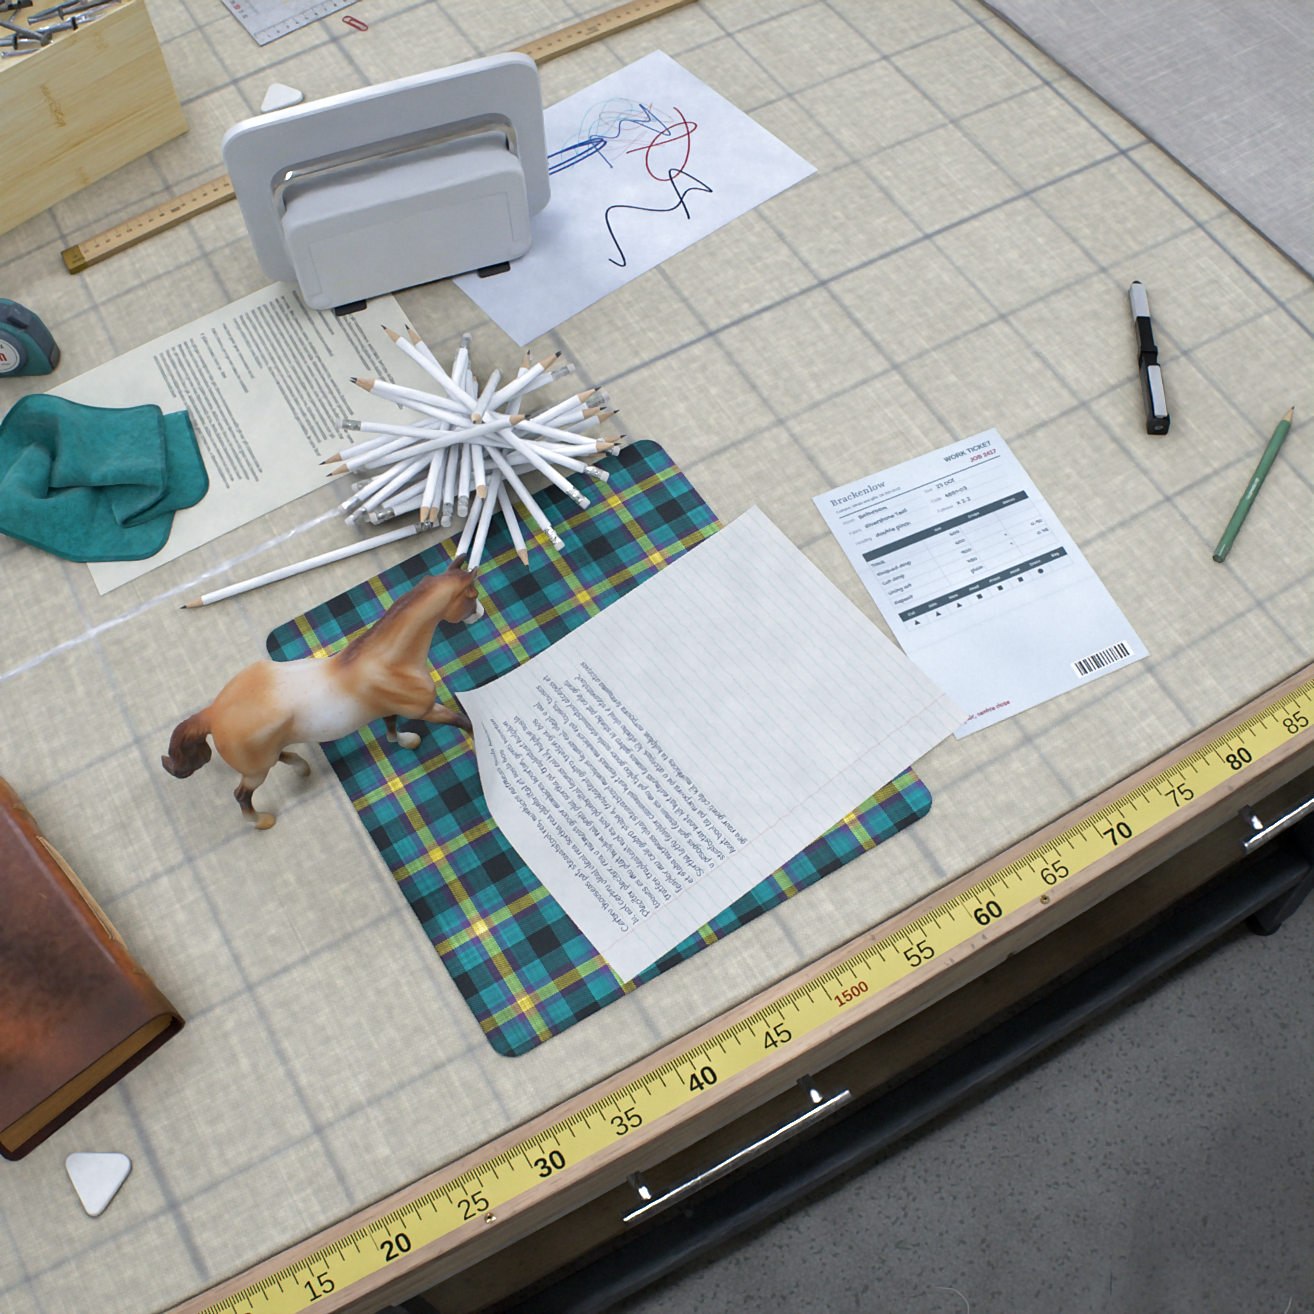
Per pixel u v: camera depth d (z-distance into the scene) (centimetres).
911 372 120.0
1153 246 125.6
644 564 112.3
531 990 97.4
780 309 123.7
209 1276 89.5
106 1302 88.8
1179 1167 176.7
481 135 118.0
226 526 115.9
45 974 95.2
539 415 112.7
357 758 105.8
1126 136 132.2
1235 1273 170.1
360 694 95.2
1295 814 113.7
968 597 109.8
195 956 99.6
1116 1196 175.5
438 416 111.3
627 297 125.0
